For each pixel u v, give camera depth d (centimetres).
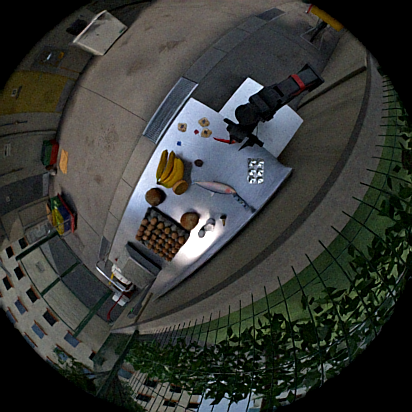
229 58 105.2
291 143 79.3
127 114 149.6
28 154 130.8
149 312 94.6
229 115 63.3
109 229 215.3
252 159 60.6
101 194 196.1
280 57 88.4
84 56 103.2
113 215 203.2
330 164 32.7
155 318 70.3
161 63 119.9
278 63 93.3
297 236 33.4
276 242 38.2
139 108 144.6
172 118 142.6
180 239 75.6
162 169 66.9
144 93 137.2
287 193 52.0
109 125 158.8
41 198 228.9
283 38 70.7
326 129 42.4
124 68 127.0
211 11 67.8
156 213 78.3
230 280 45.0
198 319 56.0
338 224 29.1
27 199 171.0
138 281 91.4
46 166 196.6
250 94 57.1
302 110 91.8
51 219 261.9
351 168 23.6
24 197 157.4
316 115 58.6
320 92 59.6
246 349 37.9
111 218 205.6
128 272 90.6
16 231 135.0
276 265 37.4
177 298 74.3
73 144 183.4
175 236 75.5
